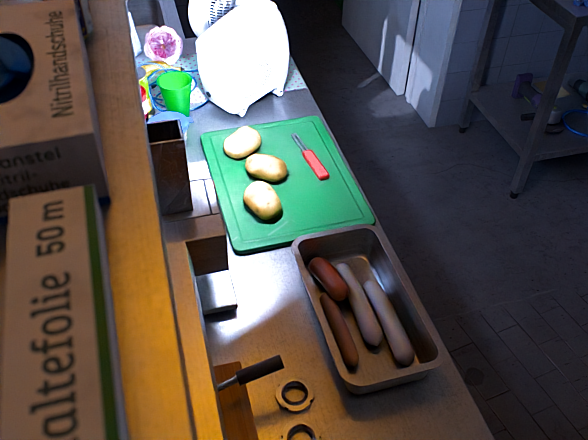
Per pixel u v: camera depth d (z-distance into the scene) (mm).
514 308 2223
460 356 2072
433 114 2989
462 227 2526
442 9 2700
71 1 555
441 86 2883
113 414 277
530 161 2512
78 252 350
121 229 435
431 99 2953
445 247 2442
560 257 2410
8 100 461
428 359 984
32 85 451
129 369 352
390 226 2526
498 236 2491
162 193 937
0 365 353
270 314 1076
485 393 1972
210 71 1435
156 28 1688
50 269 340
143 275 404
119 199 458
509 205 2628
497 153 2893
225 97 1455
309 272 1146
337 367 926
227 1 1617
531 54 2884
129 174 479
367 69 3442
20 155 405
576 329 2159
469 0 2595
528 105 2761
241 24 1394
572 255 2418
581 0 2087
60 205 378
